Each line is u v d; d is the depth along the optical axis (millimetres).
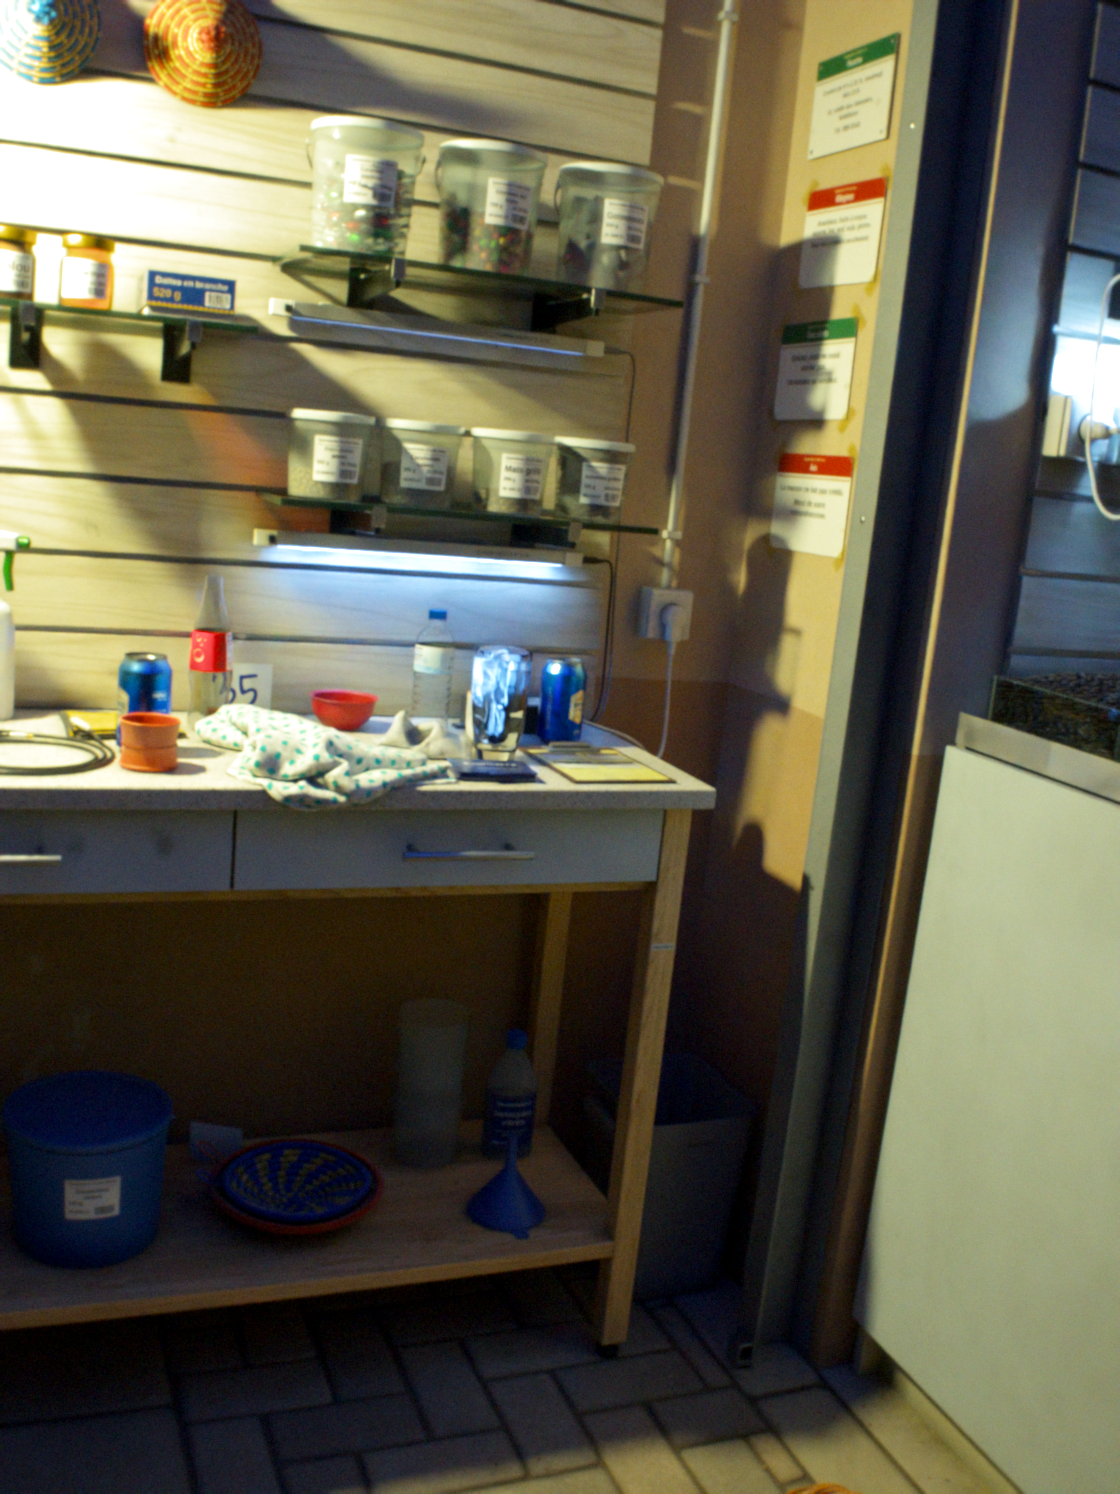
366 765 1688
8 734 1711
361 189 1750
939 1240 1829
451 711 2141
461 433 1907
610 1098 2189
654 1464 1800
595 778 1816
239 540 1964
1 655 1784
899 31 1911
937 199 1779
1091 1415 1555
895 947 1919
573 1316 2119
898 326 1741
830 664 2057
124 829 1585
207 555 1952
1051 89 1726
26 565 1861
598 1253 1969
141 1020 2076
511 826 1771
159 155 1813
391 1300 2110
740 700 2304
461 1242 1933
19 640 1878
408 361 2001
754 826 2253
